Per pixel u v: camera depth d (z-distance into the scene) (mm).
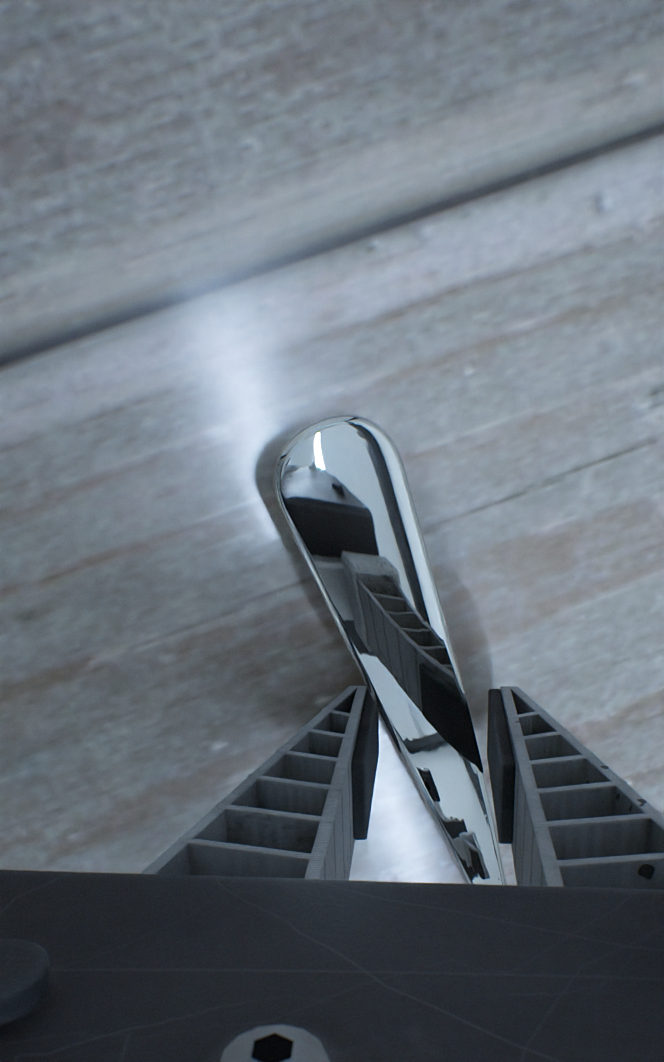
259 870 101
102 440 147
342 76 138
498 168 144
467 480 156
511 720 139
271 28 135
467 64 140
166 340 144
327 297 146
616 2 140
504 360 152
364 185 142
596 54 141
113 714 159
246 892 65
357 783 130
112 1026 52
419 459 154
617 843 106
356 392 150
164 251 141
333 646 161
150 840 166
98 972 56
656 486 161
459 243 146
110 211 139
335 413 150
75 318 142
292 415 150
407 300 147
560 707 169
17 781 160
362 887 65
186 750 162
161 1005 53
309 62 137
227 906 63
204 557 154
